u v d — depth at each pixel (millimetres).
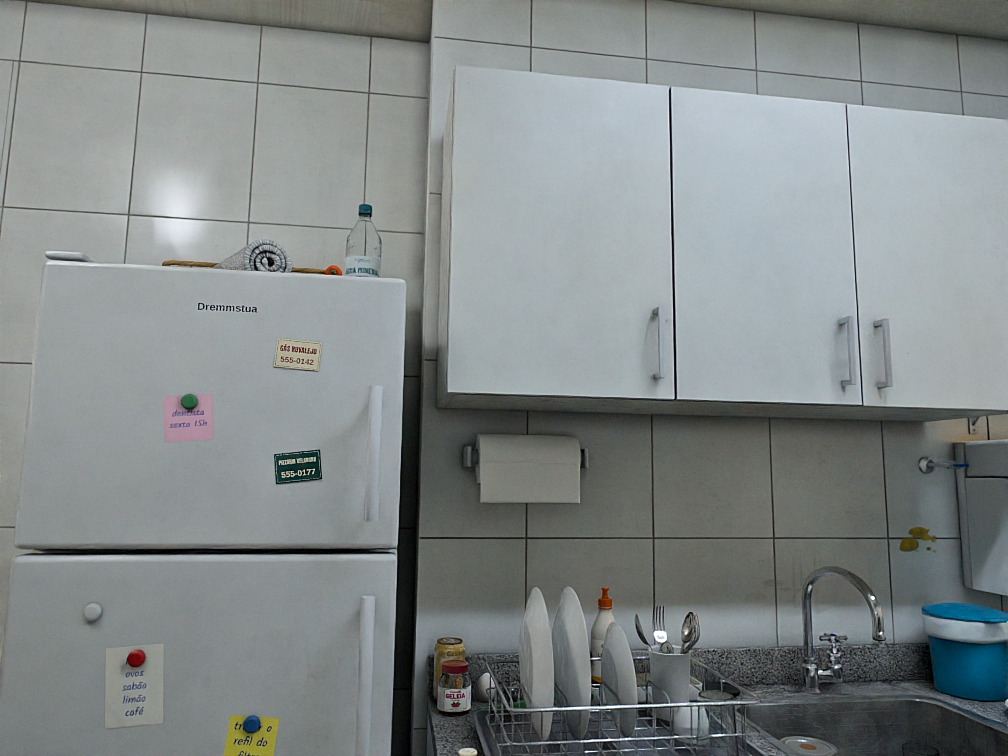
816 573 1606
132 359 1202
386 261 2002
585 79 1486
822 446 1803
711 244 1479
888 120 1585
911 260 1546
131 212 1914
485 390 1366
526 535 1663
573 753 1203
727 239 1486
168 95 1971
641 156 1481
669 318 1443
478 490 1658
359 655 1142
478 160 1426
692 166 1496
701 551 1719
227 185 1963
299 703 1170
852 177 1551
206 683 1153
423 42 2107
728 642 1699
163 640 1152
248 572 1185
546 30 1841
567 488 1568
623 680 1218
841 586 1761
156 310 1218
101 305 1206
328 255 1980
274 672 1170
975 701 1572
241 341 1233
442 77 1781
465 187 1414
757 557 1739
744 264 1484
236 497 1197
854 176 1552
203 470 1195
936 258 1556
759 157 1523
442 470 1651
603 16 1872
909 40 2008
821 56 1957
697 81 1888
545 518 1673
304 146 2011
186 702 1145
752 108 1536
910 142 1586
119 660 1138
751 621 1715
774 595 1732
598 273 1433
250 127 1995
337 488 1224
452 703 1427
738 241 1489
